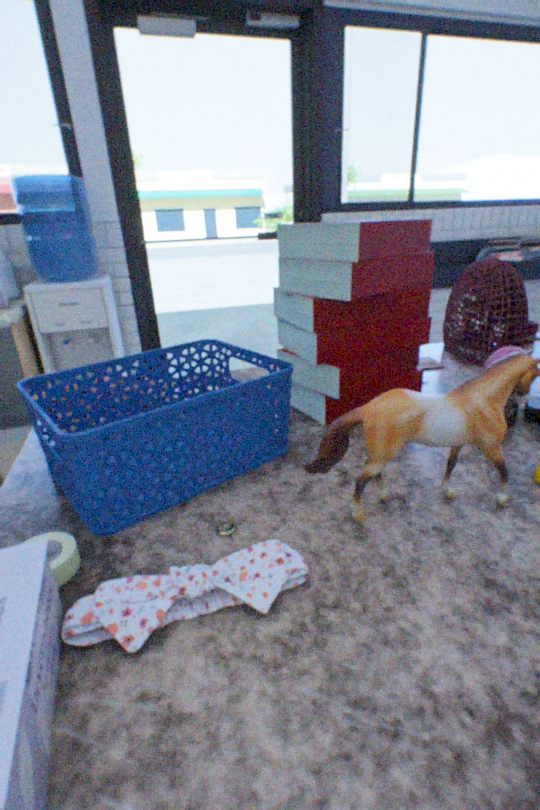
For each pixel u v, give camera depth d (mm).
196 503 452
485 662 281
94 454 372
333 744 240
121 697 269
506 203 2575
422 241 617
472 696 262
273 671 281
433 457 520
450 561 364
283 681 274
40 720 233
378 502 442
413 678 273
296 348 630
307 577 353
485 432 383
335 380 579
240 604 331
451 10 2076
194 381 646
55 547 376
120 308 2123
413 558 368
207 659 290
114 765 235
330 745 240
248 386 463
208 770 231
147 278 2251
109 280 1979
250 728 250
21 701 201
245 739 244
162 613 308
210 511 439
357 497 404
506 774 225
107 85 1800
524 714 251
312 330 564
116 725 254
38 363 1823
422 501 441
